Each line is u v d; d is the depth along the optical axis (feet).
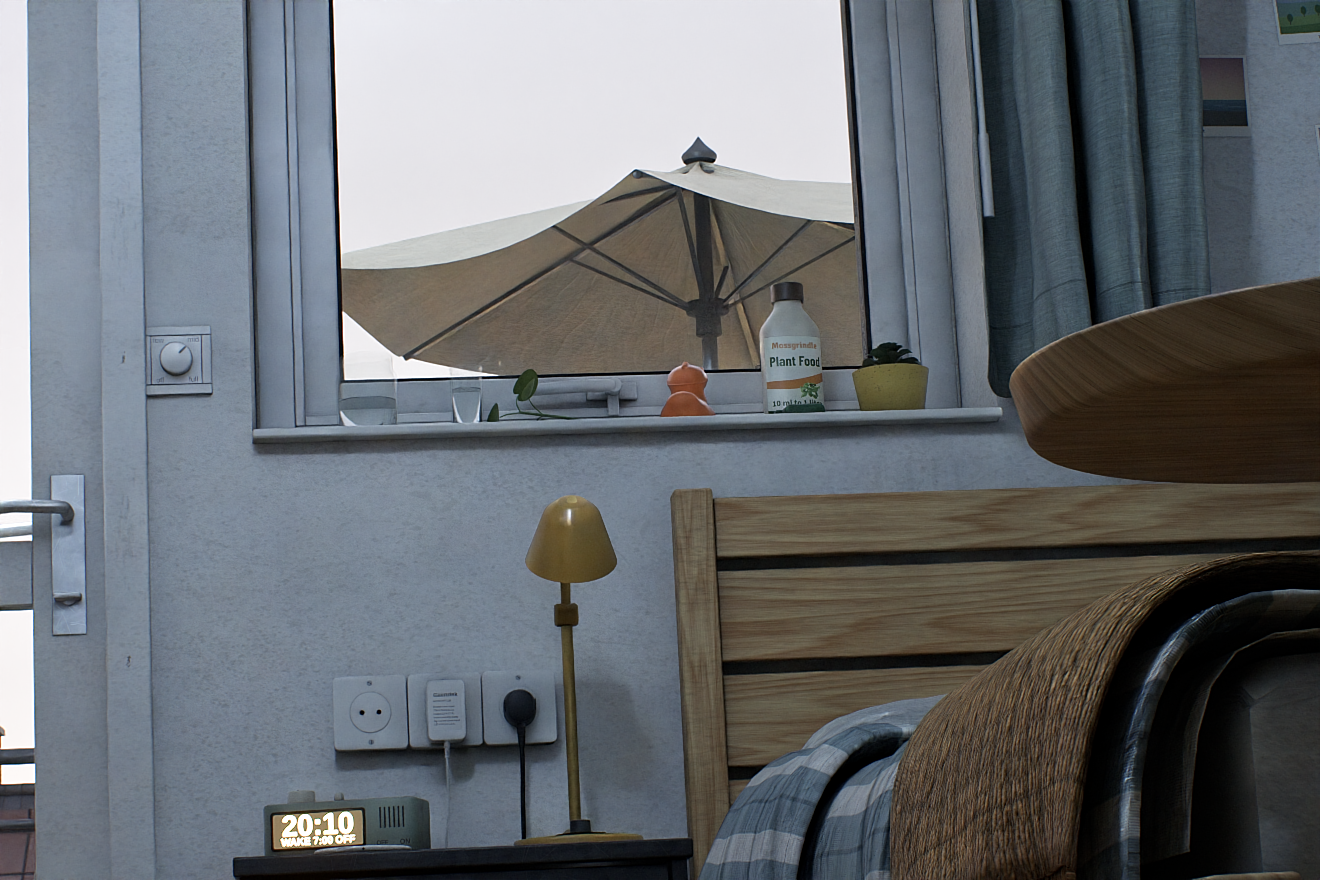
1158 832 4.902
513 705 11.168
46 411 12.255
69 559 12.135
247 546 11.360
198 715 11.218
